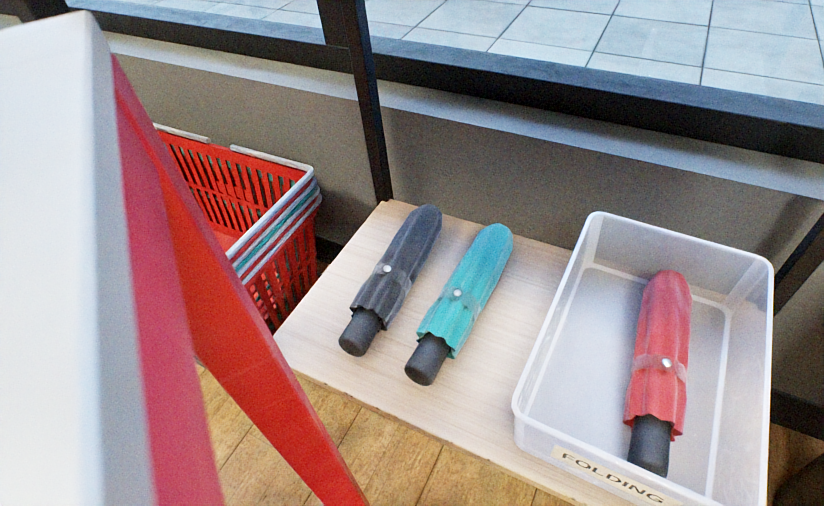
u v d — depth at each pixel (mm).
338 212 926
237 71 794
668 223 600
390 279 557
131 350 79
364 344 517
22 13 259
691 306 524
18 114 116
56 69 134
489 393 506
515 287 604
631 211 613
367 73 579
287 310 859
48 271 76
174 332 115
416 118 669
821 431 729
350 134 754
